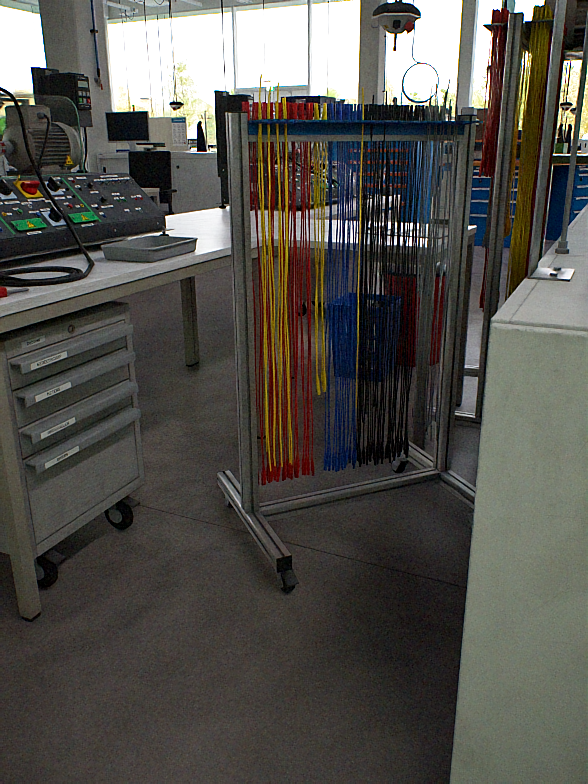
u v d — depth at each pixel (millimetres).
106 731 1297
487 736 946
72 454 1648
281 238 1602
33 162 1997
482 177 7245
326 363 3486
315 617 1607
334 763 1227
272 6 25808
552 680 876
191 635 1551
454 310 1903
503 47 2147
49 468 1629
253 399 1741
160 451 2490
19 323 1440
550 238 7926
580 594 824
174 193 6825
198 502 2131
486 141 2238
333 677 1425
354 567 1797
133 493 2189
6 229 1817
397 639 1534
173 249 1949
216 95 3311
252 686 1403
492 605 880
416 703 1357
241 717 1327
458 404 2894
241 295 1643
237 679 1422
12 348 1476
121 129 7066
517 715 914
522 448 799
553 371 757
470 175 1791
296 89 24765
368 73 14255
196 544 1906
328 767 1219
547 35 2139
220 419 2779
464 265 1870
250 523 1804
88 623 1592
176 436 2619
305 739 1277
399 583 1730
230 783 1190
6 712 1343
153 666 1459
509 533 839
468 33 21301
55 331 1584
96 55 6838
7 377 1474
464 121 1644
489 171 2256
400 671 1440
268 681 1416
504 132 2156
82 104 2322
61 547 1896
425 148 1799
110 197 2241
